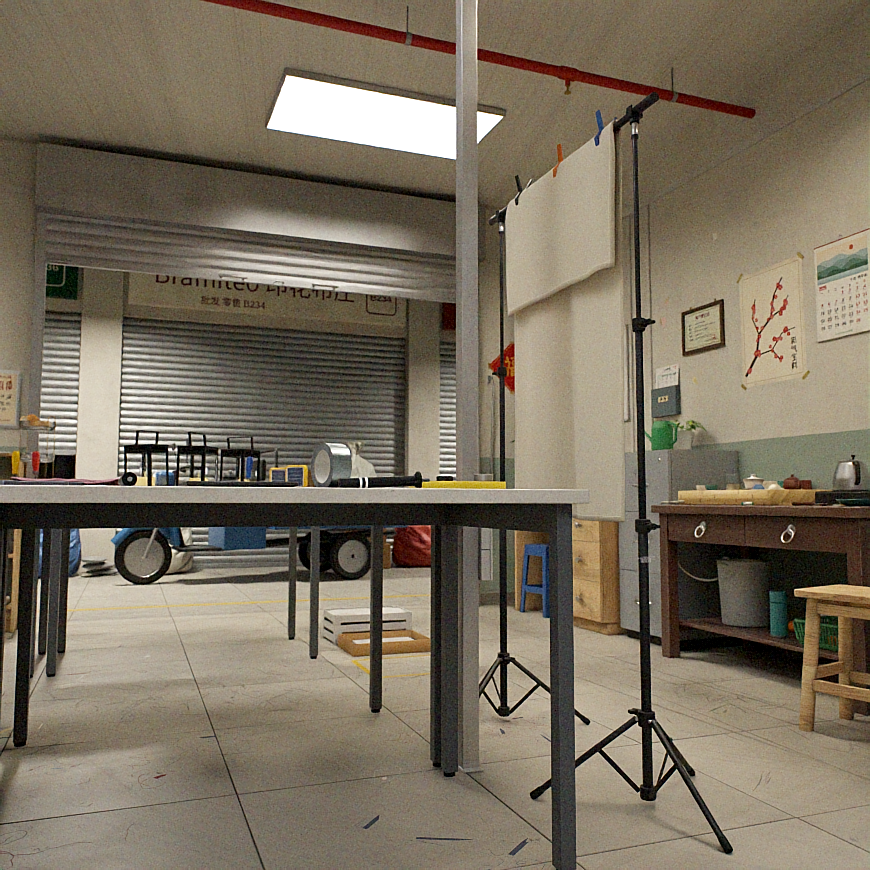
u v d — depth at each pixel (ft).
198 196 16.358
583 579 14.985
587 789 6.699
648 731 6.355
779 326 12.884
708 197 14.596
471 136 7.682
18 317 15.597
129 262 16.183
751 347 13.453
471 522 6.686
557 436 8.041
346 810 6.238
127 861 5.351
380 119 14.638
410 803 6.383
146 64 13.018
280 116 14.532
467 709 7.209
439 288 18.561
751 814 6.173
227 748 7.785
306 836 5.755
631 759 7.479
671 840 5.696
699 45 12.440
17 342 15.556
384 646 12.541
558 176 7.884
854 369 11.519
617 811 6.226
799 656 12.278
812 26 11.936
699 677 10.970
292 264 17.375
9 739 8.063
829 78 12.106
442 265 18.635
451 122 14.748
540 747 7.841
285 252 17.337
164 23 11.897
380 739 8.090
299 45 12.464
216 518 6.480
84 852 5.487
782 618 10.883
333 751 7.700
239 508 6.550
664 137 15.589
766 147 13.281
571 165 7.658
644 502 6.520
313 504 6.770
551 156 16.460
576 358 7.563
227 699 9.703
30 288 15.713
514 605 18.480
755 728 8.514
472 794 6.581
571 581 5.303
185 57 12.809
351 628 13.457
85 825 5.941
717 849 5.551
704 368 14.549
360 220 17.564
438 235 18.203
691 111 14.547
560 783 5.159
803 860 5.384
